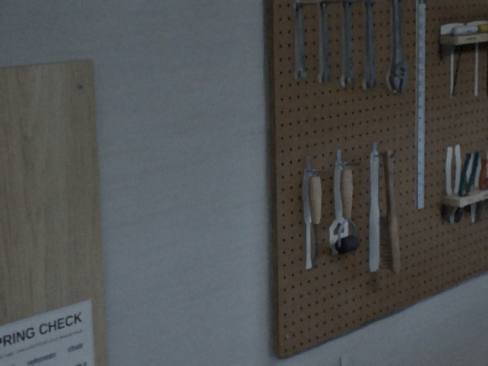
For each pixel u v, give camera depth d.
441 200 2.548
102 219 1.799
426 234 2.515
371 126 2.305
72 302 1.744
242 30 2.004
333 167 2.221
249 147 2.054
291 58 2.083
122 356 1.866
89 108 1.727
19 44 1.638
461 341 2.735
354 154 2.270
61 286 1.723
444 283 2.599
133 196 1.845
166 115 1.883
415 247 2.486
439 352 2.660
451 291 2.671
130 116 1.820
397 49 2.322
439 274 2.578
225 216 2.024
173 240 1.928
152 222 1.885
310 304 2.212
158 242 1.901
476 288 2.763
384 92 2.327
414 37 2.390
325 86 2.172
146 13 1.822
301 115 2.125
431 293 2.560
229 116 2.003
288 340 2.171
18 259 1.655
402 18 2.348
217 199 2.003
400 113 2.381
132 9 1.798
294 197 2.136
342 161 2.241
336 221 2.248
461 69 2.552
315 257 2.177
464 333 2.742
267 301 2.143
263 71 2.060
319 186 2.143
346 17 2.185
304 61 2.114
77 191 1.727
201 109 1.946
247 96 2.034
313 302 2.219
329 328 2.270
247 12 2.009
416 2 2.381
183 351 1.979
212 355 2.039
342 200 2.226
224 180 2.011
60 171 1.697
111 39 1.771
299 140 2.129
